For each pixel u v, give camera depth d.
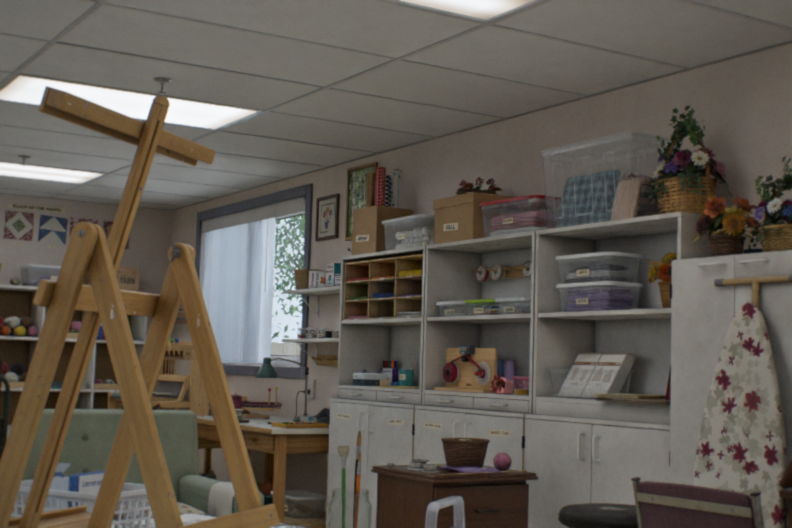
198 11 4.066
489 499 4.294
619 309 4.621
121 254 1.863
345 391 6.195
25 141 6.636
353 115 5.707
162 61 4.762
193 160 2.066
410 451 5.534
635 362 4.794
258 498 1.877
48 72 5.009
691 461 3.979
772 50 4.307
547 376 4.866
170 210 9.545
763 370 3.643
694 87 4.636
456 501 4.215
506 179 5.668
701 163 4.249
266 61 4.729
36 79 5.144
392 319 5.845
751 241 3.953
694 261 4.033
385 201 6.364
